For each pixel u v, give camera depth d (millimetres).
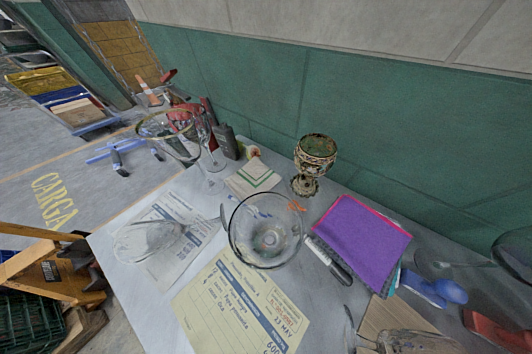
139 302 234
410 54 176
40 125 2146
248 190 365
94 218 1257
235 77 373
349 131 290
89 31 2112
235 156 418
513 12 126
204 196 359
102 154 1642
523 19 126
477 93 167
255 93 370
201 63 415
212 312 226
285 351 202
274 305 232
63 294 750
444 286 198
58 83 1771
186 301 234
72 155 1749
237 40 299
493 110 168
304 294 242
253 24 260
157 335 211
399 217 329
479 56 150
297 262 271
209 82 453
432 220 316
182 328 215
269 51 276
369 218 295
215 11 285
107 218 1258
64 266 870
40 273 753
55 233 733
